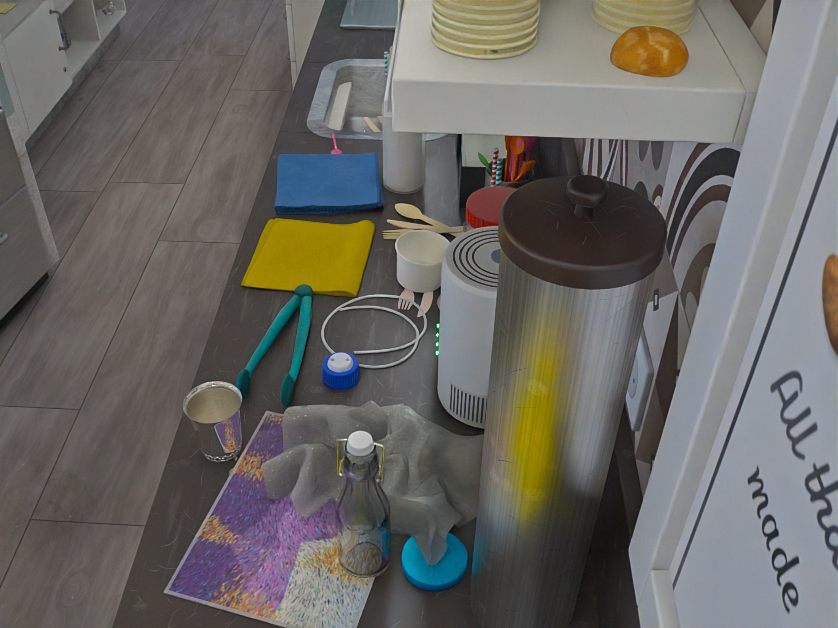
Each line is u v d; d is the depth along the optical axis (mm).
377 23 2190
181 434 1139
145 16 4645
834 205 425
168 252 2997
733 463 560
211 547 1003
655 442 804
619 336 636
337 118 1899
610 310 613
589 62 534
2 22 3298
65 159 3476
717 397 573
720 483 584
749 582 521
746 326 533
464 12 521
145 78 4053
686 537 658
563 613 889
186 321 2719
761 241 492
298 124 1793
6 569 2023
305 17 2860
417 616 942
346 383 1202
